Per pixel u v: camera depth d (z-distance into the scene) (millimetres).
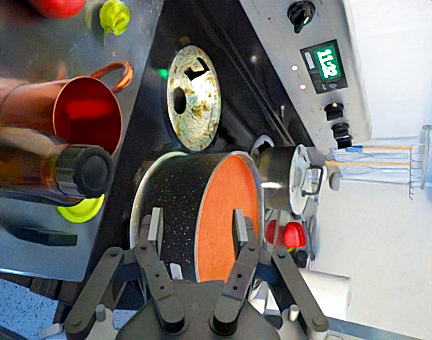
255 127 982
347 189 1653
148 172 587
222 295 184
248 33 733
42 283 519
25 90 362
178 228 508
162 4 591
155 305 183
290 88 872
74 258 456
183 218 507
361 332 1435
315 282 1097
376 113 1096
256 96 915
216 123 780
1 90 368
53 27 417
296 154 939
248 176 676
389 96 997
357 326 1448
